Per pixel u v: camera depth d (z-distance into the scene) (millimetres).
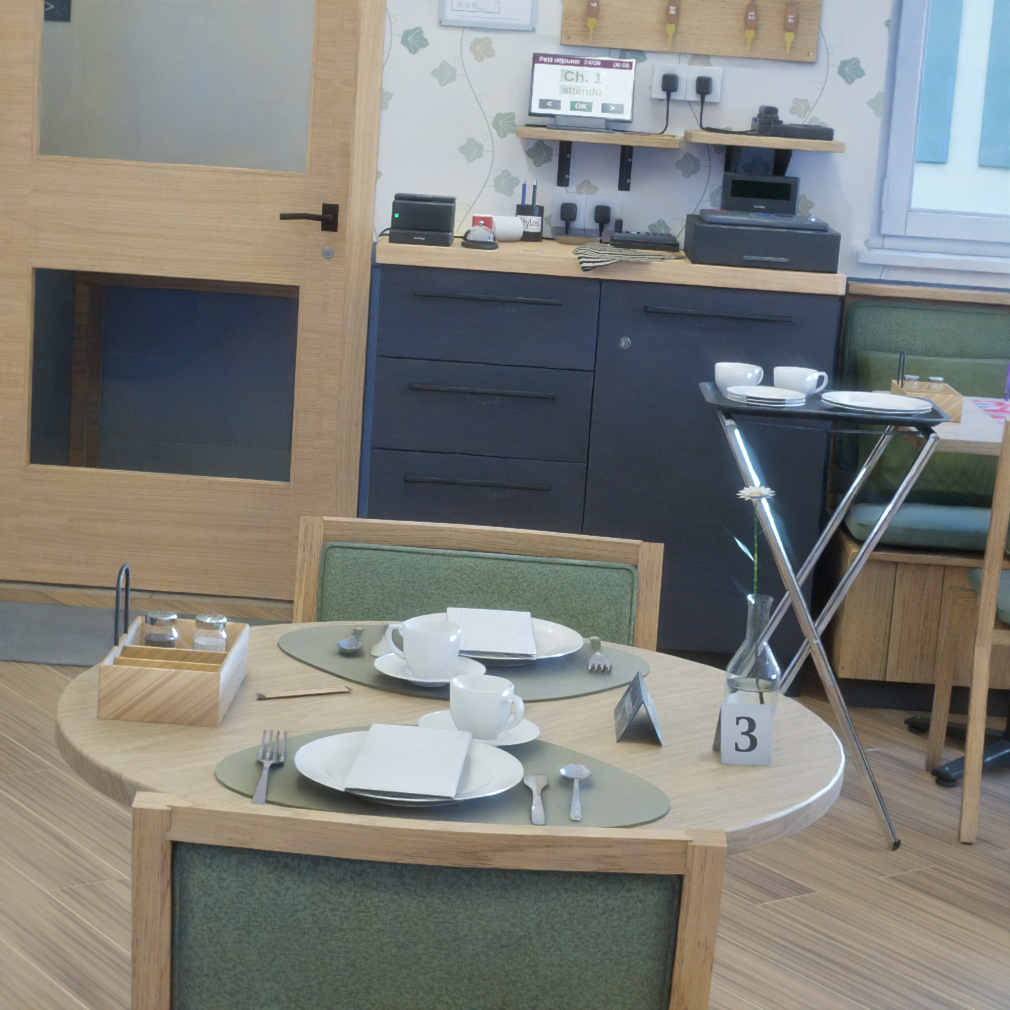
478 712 2213
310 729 2273
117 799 2098
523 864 1762
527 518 5305
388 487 5299
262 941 1815
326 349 5883
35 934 3665
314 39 5736
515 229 5440
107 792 2110
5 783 4397
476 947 1814
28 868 3955
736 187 5411
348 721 2309
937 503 5443
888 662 5296
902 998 3647
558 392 5249
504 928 1807
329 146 5786
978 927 3985
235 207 5820
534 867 1763
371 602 2885
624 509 5296
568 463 5279
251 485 5951
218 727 2258
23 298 5876
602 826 2029
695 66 5536
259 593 6007
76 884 3896
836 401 4328
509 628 2611
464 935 1810
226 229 5831
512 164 5626
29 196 5827
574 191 5635
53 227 5840
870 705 5368
